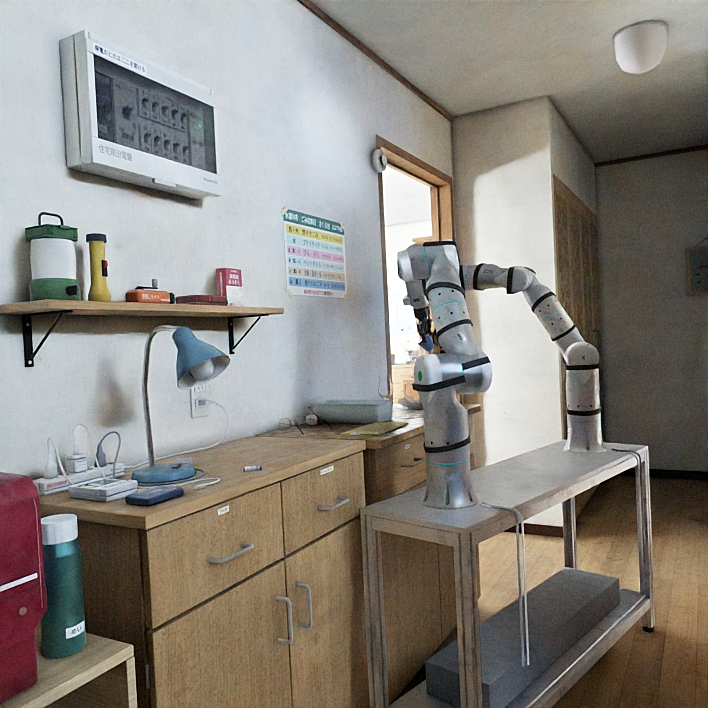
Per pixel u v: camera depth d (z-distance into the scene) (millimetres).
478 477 2123
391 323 7681
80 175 1590
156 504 1256
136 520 1183
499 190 3849
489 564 3373
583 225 4656
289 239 2382
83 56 1502
